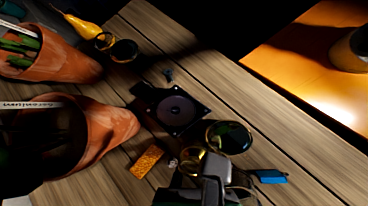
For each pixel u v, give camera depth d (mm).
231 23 1158
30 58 269
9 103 153
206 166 70
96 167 309
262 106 252
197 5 1270
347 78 266
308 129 229
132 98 331
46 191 215
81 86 382
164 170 285
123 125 231
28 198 210
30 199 203
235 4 1172
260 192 240
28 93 338
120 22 377
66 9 1347
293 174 226
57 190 226
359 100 256
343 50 246
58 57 234
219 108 273
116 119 215
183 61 308
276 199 227
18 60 221
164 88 312
